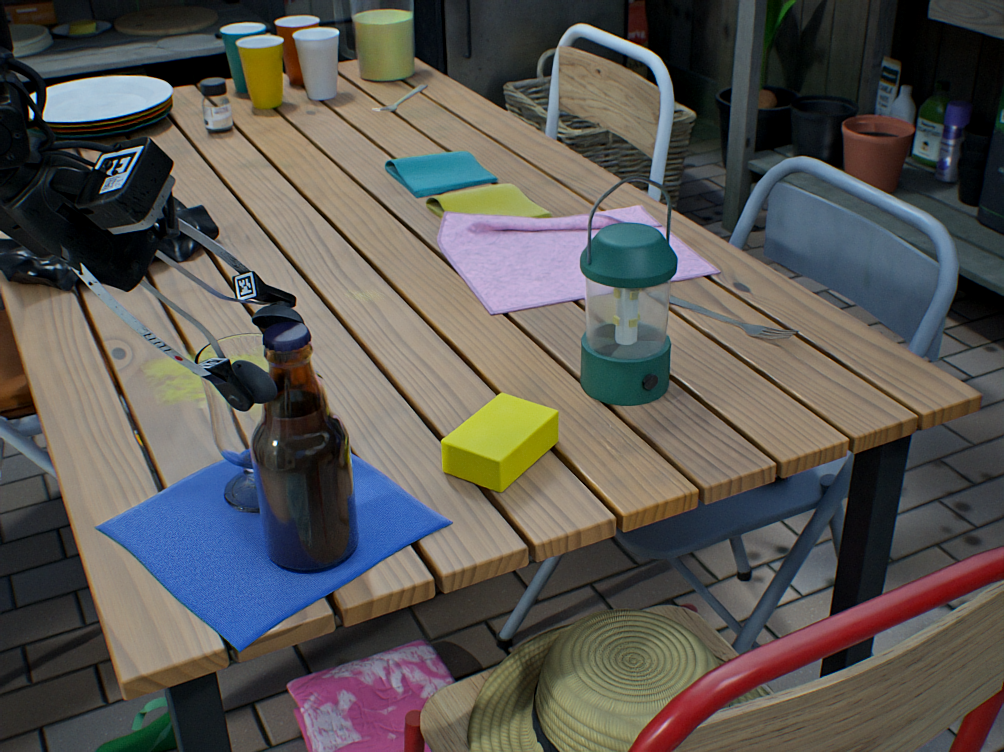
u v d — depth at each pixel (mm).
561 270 1435
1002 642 883
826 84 3678
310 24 2093
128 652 880
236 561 969
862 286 1588
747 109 3165
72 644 1961
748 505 1495
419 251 1500
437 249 1507
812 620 1972
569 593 2045
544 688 1114
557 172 1733
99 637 1974
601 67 2076
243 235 1557
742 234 1719
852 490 1282
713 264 1447
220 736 987
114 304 794
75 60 3258
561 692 1087
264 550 981
